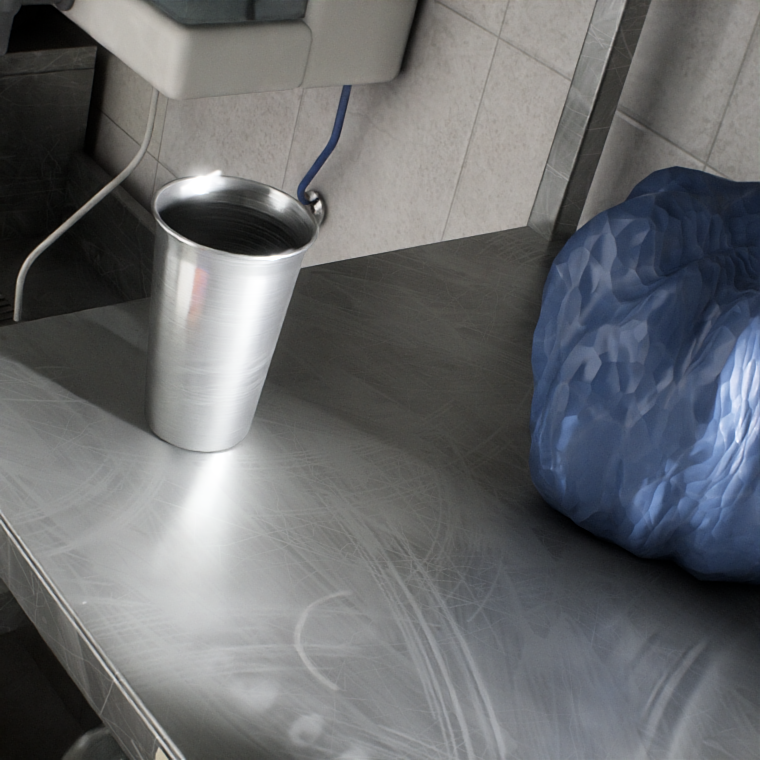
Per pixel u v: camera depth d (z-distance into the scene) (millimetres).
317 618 533
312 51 955
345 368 689
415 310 755
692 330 541
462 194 1010
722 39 801
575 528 620
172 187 576
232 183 593
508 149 963
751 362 520
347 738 483
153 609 515
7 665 1754
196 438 597
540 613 565
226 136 1237
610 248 561
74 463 577
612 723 519
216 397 584
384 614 543
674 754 511
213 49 895
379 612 544
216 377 577
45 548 529
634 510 576
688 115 834
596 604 578
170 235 543
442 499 616
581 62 818
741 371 521
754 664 566
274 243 599
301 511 586
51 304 1336
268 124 1182
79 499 559
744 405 529
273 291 559
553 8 902
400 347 718
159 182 1345
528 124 943
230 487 589
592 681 537
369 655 522
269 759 466
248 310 558
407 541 585
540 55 920
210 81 910
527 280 817
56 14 1403
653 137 860
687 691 543
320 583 550
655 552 601
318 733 482
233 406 592
